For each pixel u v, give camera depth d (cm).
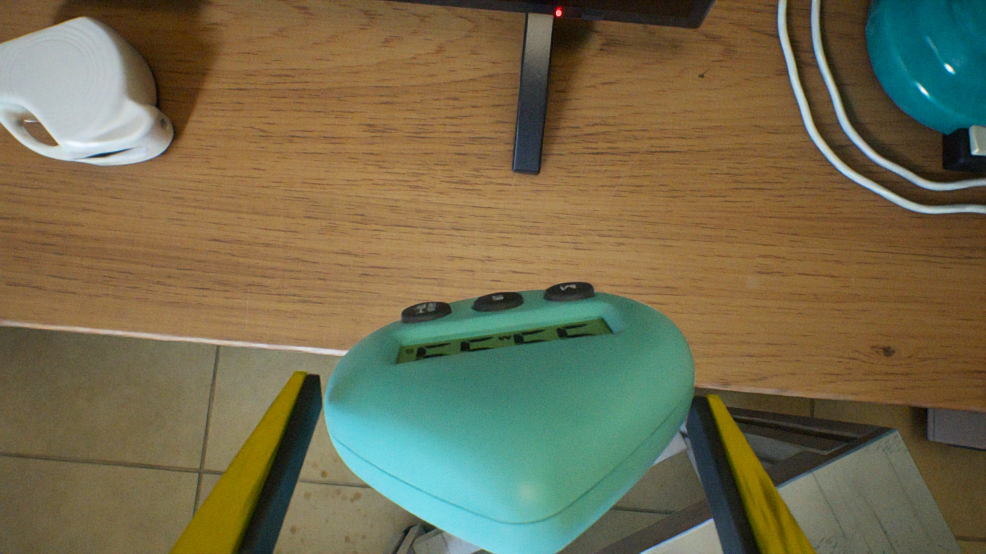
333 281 44.4
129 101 41.9
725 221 45.3
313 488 93.0
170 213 44.8
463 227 45.0
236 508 8.4
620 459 8.9
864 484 42.1
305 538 92.2
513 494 7.9
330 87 46.1
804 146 46.1
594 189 45.5
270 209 45.0
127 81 41.8
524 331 12.4
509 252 44.8
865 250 45.2
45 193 44.9
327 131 45.7
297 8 46.8
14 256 44.3
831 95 46.3
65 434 93.4
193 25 46.5
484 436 8.4
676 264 44.9
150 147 43.3
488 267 44.7
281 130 45.7
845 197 45.7
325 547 92.1
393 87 46.2
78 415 93.8
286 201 45.0
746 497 9.1
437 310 12.9
